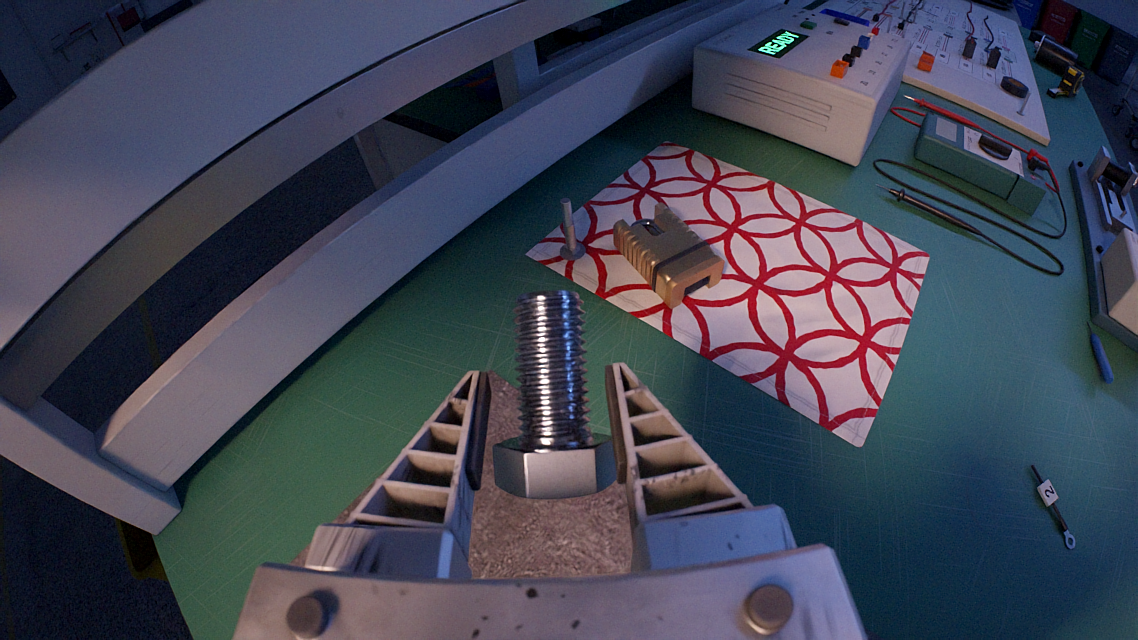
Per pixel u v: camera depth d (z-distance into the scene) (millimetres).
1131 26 2333
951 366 323
